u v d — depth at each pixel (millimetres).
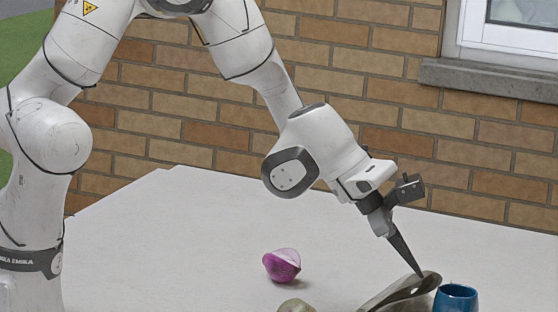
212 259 2376
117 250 2376
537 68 3378
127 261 2323
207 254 2401
